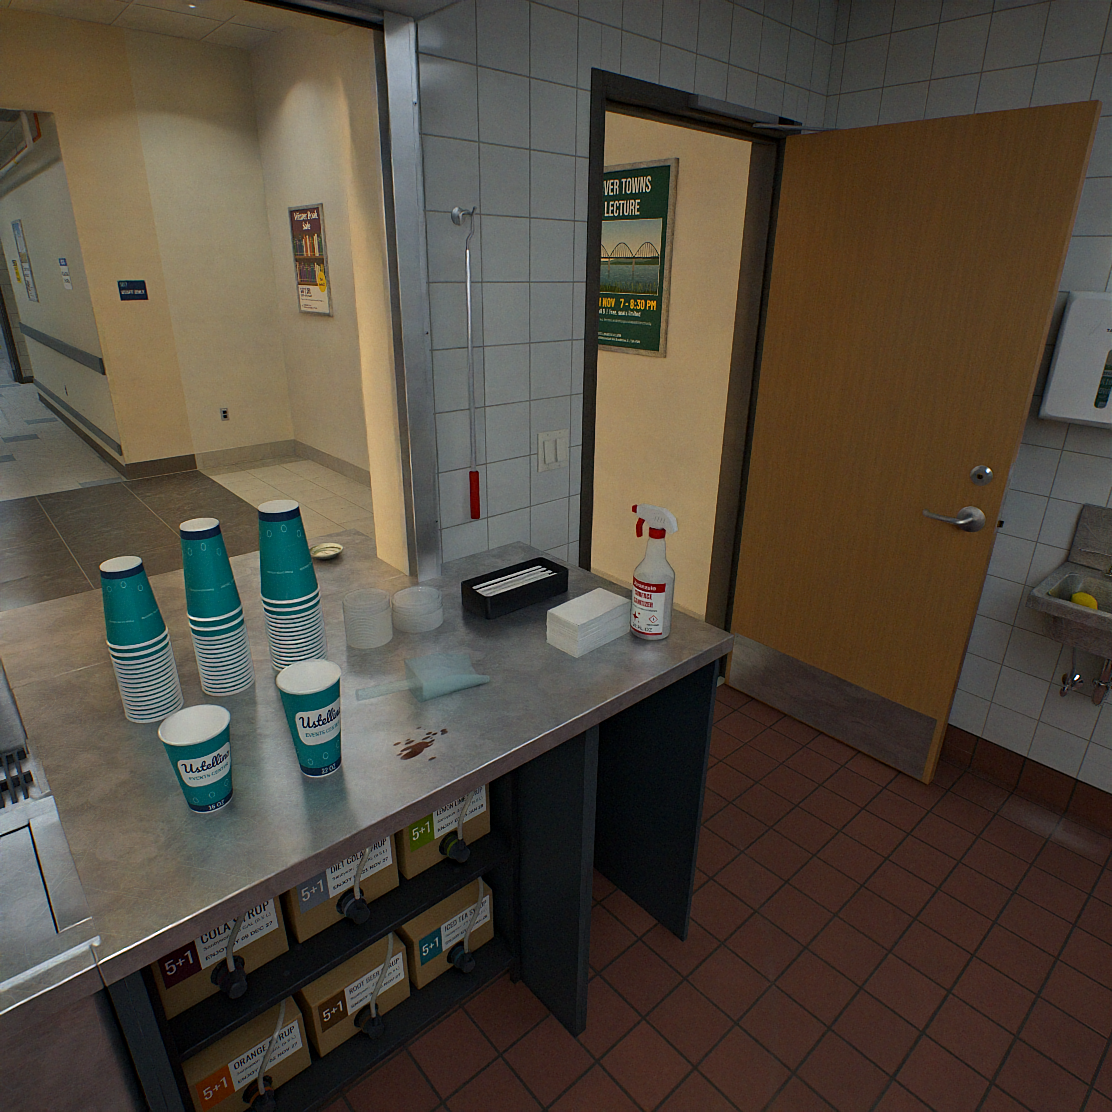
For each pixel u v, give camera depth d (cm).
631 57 183.9
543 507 209.9
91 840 97.0
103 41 498.3
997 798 245.7
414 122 144.2
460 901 171.6
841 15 233.2
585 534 224.5
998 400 205.0
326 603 166.8
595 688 134.7
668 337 319.4
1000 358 202.0
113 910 86.5
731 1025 170.5
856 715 265.3
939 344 213.3
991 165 192.1
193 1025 123.3
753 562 284.0
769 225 249.3
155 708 122.3
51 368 788.7
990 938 193.2
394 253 154.5
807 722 282.7
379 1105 152.6
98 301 542.6
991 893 207.5
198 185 564.3
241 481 593.4
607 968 184.3
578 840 145.1
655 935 193.8
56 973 78.4
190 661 141.6
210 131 558.7
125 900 87.9
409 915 146.3
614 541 378.2
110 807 103.0
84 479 593.9
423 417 165.9
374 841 102.5
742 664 300.6
